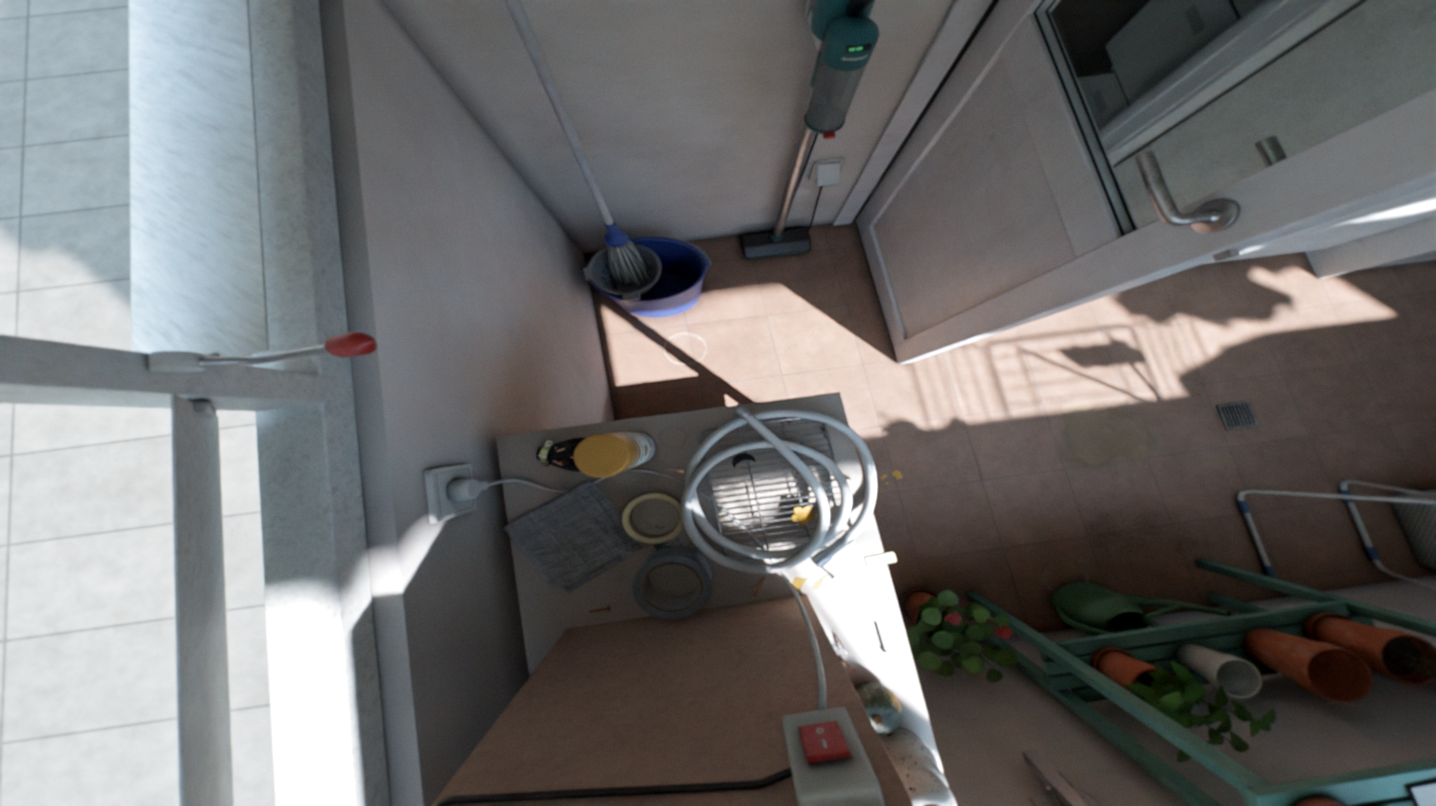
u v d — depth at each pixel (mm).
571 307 1300
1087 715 988
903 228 1334
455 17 700
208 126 398
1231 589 1444
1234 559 1459
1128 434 1525
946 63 919
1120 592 1441
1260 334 1586
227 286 370
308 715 396
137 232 406
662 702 426
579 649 560
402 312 548
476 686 530
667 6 727
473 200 813
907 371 1558
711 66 860
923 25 829
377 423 479
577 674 499
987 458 1509
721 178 1252
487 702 543
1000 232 936
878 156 1229
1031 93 773
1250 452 1517
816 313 1591
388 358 506
